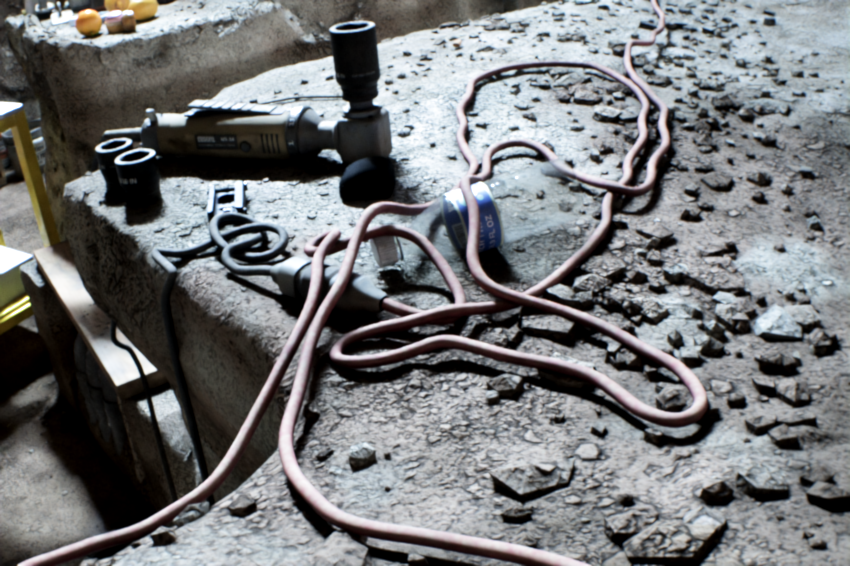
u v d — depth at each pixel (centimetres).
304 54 242.2
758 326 71.1
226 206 101.3
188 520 61.6
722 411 61.5
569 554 47.8
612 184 92.2
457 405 67.1
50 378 270.8
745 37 147.0
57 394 262.5
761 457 54.7
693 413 58.9
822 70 128.1
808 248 82.8
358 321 78.9
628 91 118.7
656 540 47.2
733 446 56.7
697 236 86.4
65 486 225.6
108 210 109.1
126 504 217.0
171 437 170.5
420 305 79.8
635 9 164.7
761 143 103.3
